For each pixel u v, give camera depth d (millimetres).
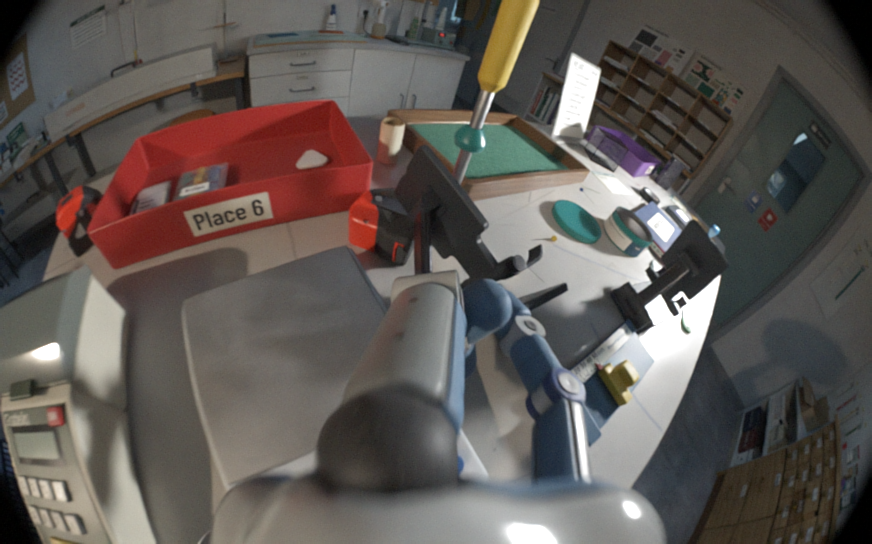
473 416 183
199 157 278
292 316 159
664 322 298
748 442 927
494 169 395
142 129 1103
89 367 79
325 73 1242
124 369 117
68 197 117
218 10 878
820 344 635
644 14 1181
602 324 267
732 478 768
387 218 235
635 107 1657
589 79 530
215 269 199
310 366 144
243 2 934
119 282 157
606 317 275
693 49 1022
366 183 259
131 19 504
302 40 1025
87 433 57
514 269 177
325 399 135
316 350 150
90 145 835
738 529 415
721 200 1358
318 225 257
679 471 965
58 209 109
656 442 190
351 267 192
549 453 70
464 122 488
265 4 1028
